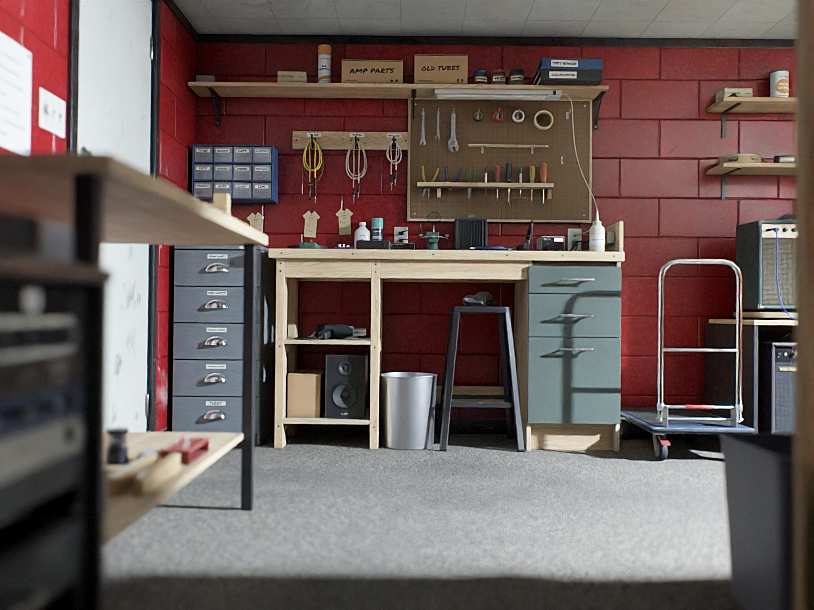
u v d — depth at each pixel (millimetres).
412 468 3037
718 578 1808
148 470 1631
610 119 3926
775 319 3560
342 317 3920
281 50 3935
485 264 3452
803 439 1252
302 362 3918
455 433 3904
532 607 1619
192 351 3495
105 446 1078
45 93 2293
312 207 3926
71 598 1045
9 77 2093
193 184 3784
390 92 3816
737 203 3920
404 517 2315
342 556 1942
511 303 3918
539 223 3922
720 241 3918
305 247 3505
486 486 2736
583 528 2216
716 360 3760
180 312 3497
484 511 2393
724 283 3916
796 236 1281
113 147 2837
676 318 3915
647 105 3927
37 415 912
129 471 1640
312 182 3927
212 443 2192
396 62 3748
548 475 2931
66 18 2440
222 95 3899
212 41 3929
